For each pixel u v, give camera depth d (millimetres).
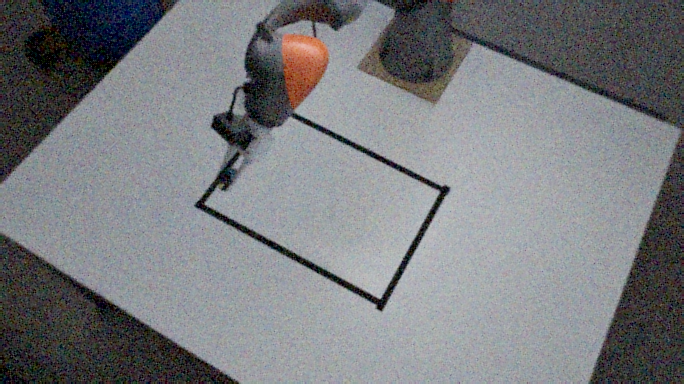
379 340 1468
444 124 1775
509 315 1499
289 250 1581
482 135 1756
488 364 1441
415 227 1614
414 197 1658
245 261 1566
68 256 1571
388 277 1546
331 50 1909
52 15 2691
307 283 1537
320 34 1941
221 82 1847
